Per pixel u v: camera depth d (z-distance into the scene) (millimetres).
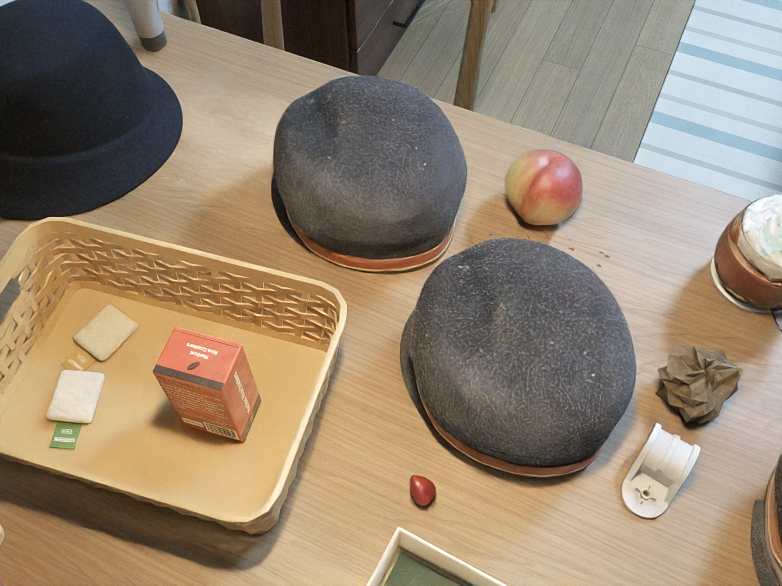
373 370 782
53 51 801
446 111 967
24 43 794
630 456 734
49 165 859
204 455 733
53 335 801
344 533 698
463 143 940
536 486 719
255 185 907
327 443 742
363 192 759
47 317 802
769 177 1818
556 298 683
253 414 744
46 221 757
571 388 648
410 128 791
